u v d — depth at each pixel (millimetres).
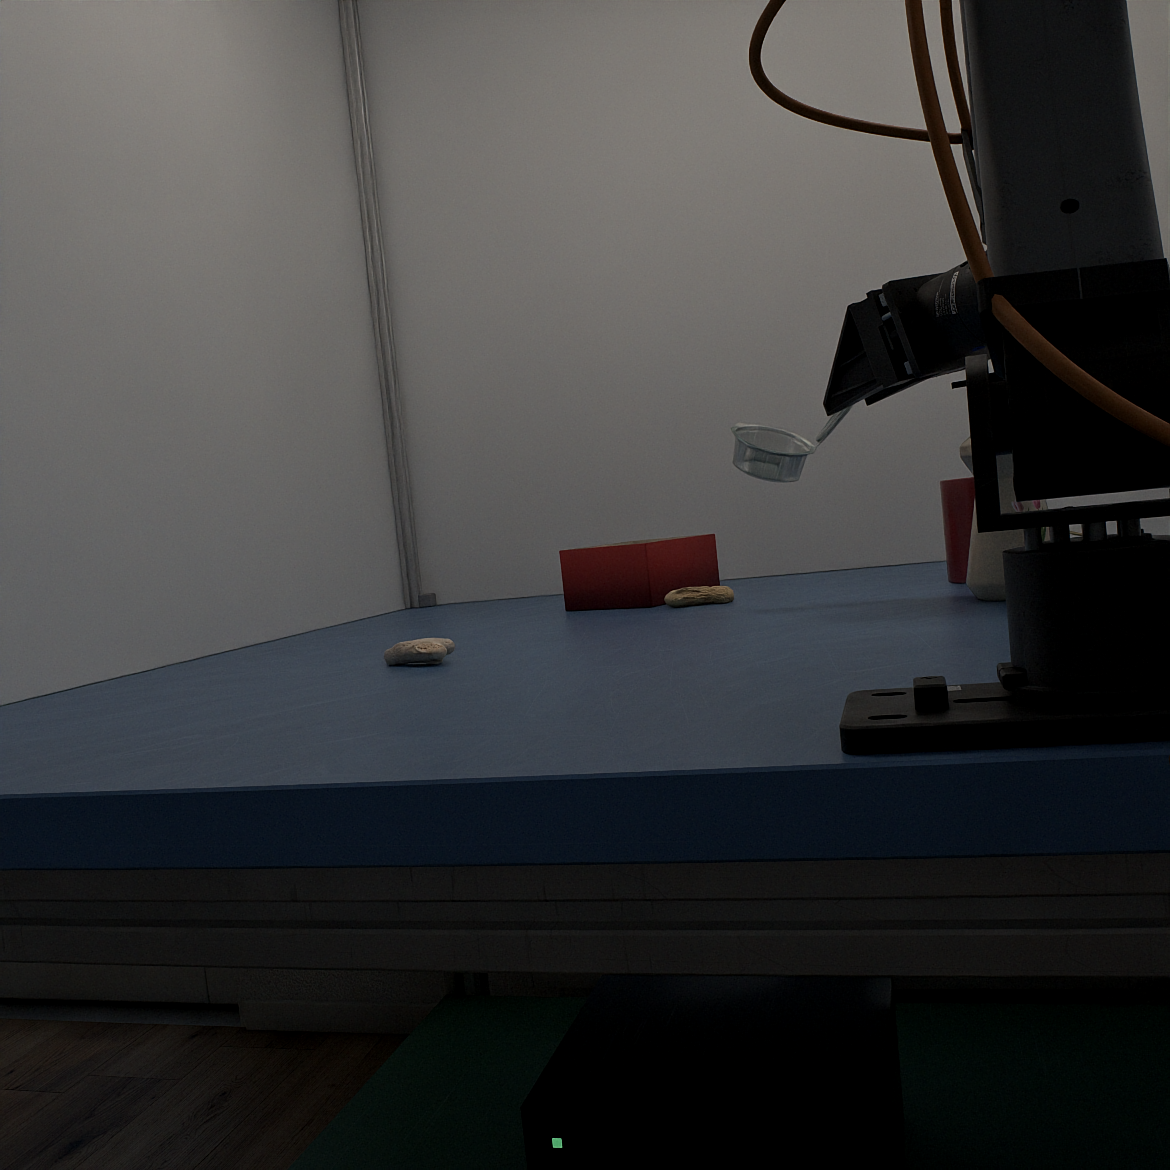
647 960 415
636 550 1119
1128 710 365
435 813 422
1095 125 411
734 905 415
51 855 474
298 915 467
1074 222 400
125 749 569
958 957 384
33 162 912
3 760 574
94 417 960
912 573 1208
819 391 1373
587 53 1414
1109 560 367
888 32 1314
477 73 1456
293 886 454
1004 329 396
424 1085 1270
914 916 397
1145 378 372
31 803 475
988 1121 1075
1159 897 374
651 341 1424
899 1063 1095
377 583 1455
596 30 1408
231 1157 1585
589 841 406
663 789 397
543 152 1441
